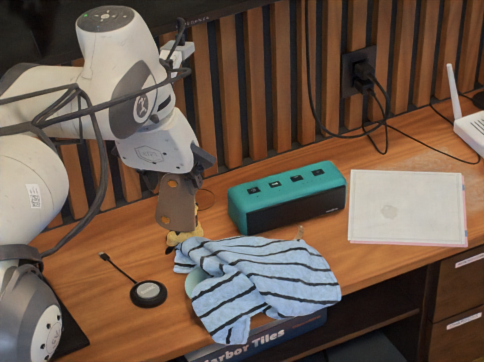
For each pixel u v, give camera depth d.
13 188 1.234
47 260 2.177
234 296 2.041
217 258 2.109
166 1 1.872
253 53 2.156
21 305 1.179
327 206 2.210
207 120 2.220
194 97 2.185
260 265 2.067
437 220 2.216
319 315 2.266
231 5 1.934
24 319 1.174
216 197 2.284
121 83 1.471
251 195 2.166
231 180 2.318
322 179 2.191
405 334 2.437
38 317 1.183
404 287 2.351
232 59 2.144
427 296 2.290
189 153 1.677
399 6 2.251
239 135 2.284
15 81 1.497
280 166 2.343
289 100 2.279
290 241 2.130
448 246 2.170
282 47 2.177
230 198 2.178
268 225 2.185
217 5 1.922
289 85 2.251
